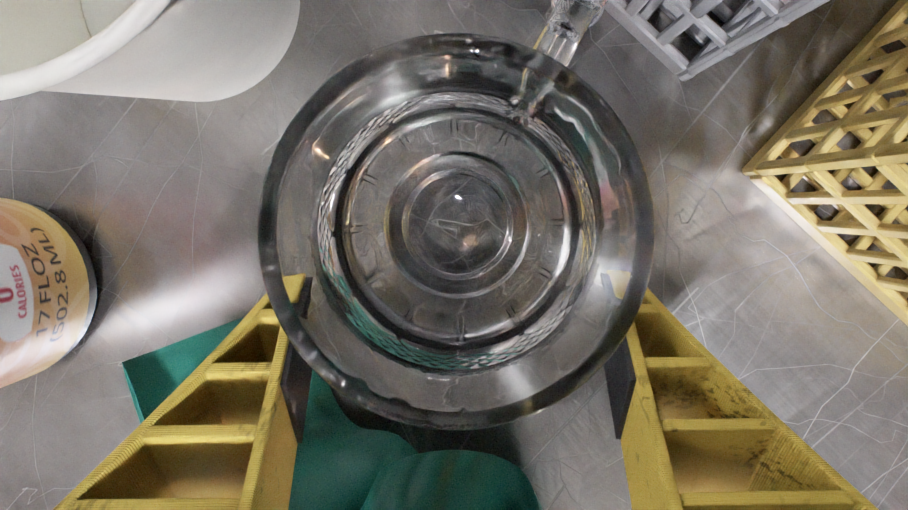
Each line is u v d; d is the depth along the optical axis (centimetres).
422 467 19.1
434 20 22.1
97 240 22.6
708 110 22.2
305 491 19.2
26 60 17.1
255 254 22.6
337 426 22.1
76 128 22.4
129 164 22.4
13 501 23.2
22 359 19.2
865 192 17.2
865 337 22.6
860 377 22.7
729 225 22.4
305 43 22.1
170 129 22.3
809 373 22.7
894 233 17.6
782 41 22.0
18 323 18.3
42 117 22.4
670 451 12.2
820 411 22.8
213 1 13.9
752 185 22.3
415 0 22.0
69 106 22.3
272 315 13.8
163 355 19.6
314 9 22.1
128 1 21.2
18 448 23.1
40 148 22.4
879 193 16.5
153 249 22.6
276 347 13.2
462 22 22.0
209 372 12.8
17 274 18.4
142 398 18.8
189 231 22.6
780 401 22.8
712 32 17.9
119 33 11.1
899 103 20.4
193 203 22.5
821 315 22.6
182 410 12.6
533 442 22.9
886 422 22.8
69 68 11.2
